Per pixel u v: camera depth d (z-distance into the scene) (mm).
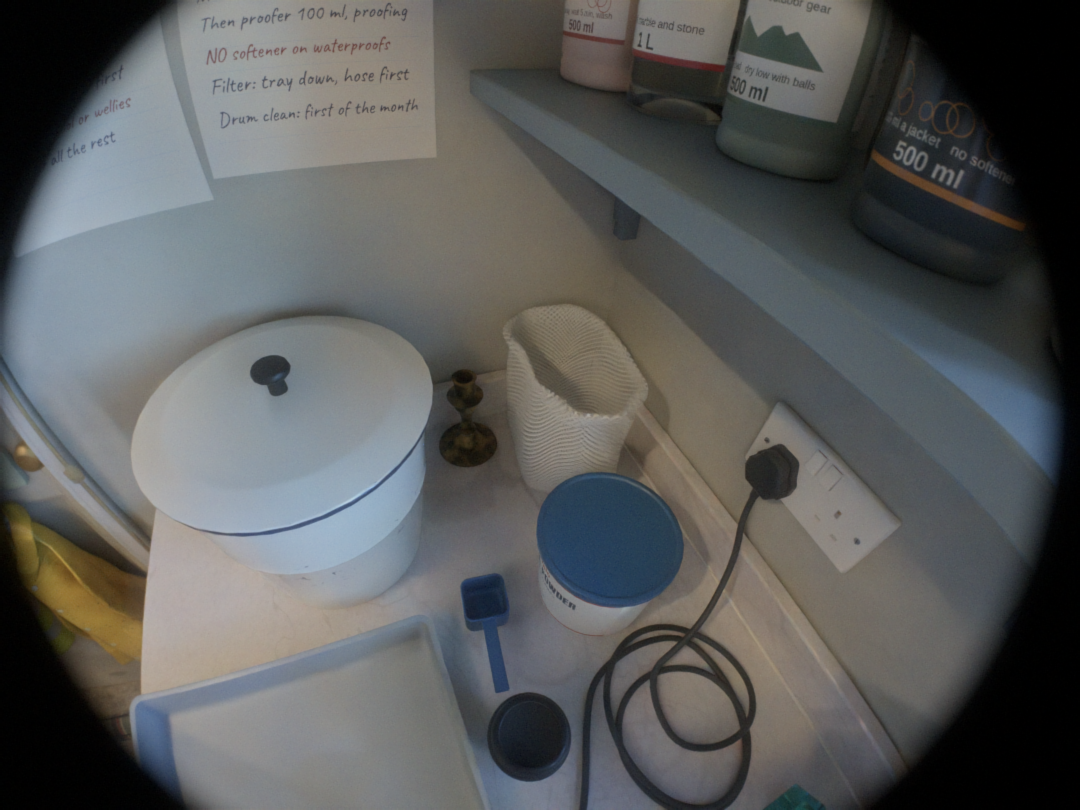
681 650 486
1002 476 101
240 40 327
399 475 384
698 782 395
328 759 392
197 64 325
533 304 634
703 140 263
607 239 605
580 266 619
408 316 574
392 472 358
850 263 158
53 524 695
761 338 434
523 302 625
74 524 715
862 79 186
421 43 381
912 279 154
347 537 377
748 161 227
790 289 155
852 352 138
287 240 457
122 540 621
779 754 410
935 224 149
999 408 106
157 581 499
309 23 339
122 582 800
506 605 491
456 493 617
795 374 406
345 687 440
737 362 472
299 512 319
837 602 407
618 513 467
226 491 319
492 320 627
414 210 487
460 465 645
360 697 435
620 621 456
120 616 771
